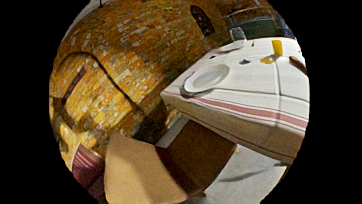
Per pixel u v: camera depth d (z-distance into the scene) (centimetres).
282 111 10.8
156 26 103.9
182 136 60.7
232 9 149.2
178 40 128.8
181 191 21.9
